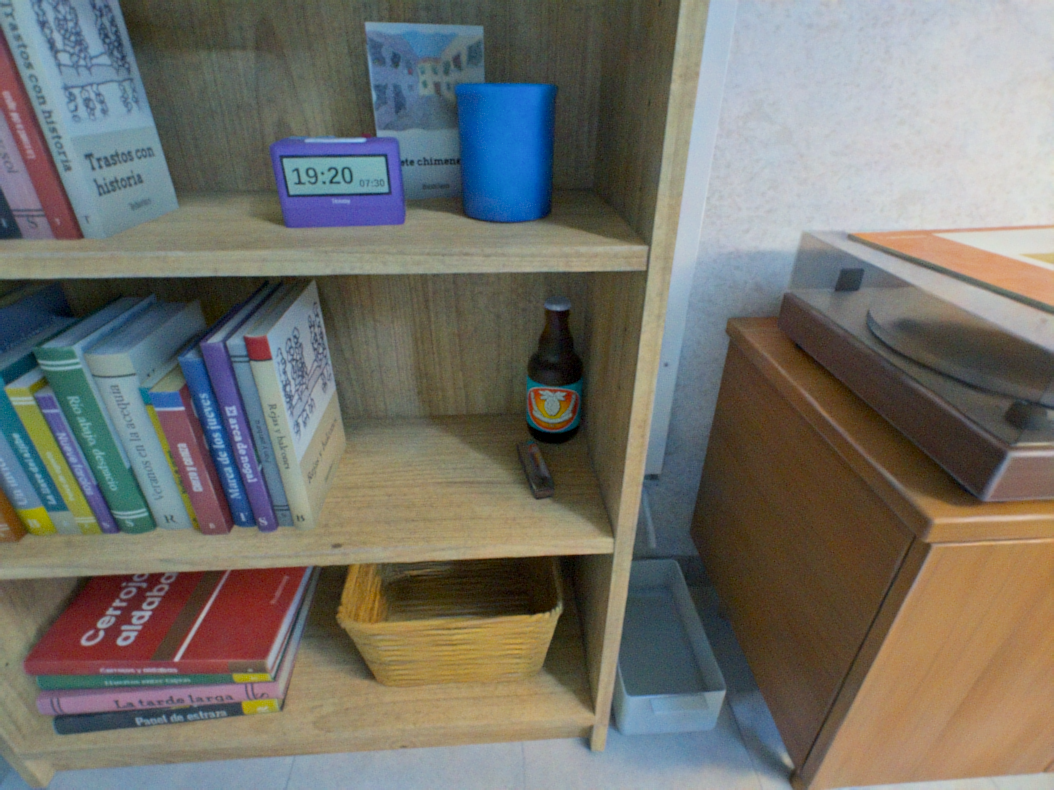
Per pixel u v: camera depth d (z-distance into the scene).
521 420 0.806
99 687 0.712
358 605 0.770
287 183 0.465
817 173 0.701
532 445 0.715
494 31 0.586
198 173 0.636
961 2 0.618
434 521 0.621
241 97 0.601
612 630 0.670
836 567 0.567
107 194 0.452
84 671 0.690
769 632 0.711
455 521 0.622
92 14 0.440
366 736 0.748
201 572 0.811
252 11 0.564
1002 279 0.489
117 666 0.688
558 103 0.624
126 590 0.782
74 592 0.819
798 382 0.620
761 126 0.669
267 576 0.806
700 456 0.916
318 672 0.813
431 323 0.746
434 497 0.657
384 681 0.784
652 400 0.509
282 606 0.760
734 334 0.768
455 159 0.595
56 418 0.527
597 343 0.672
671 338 0.769
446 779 0.772
